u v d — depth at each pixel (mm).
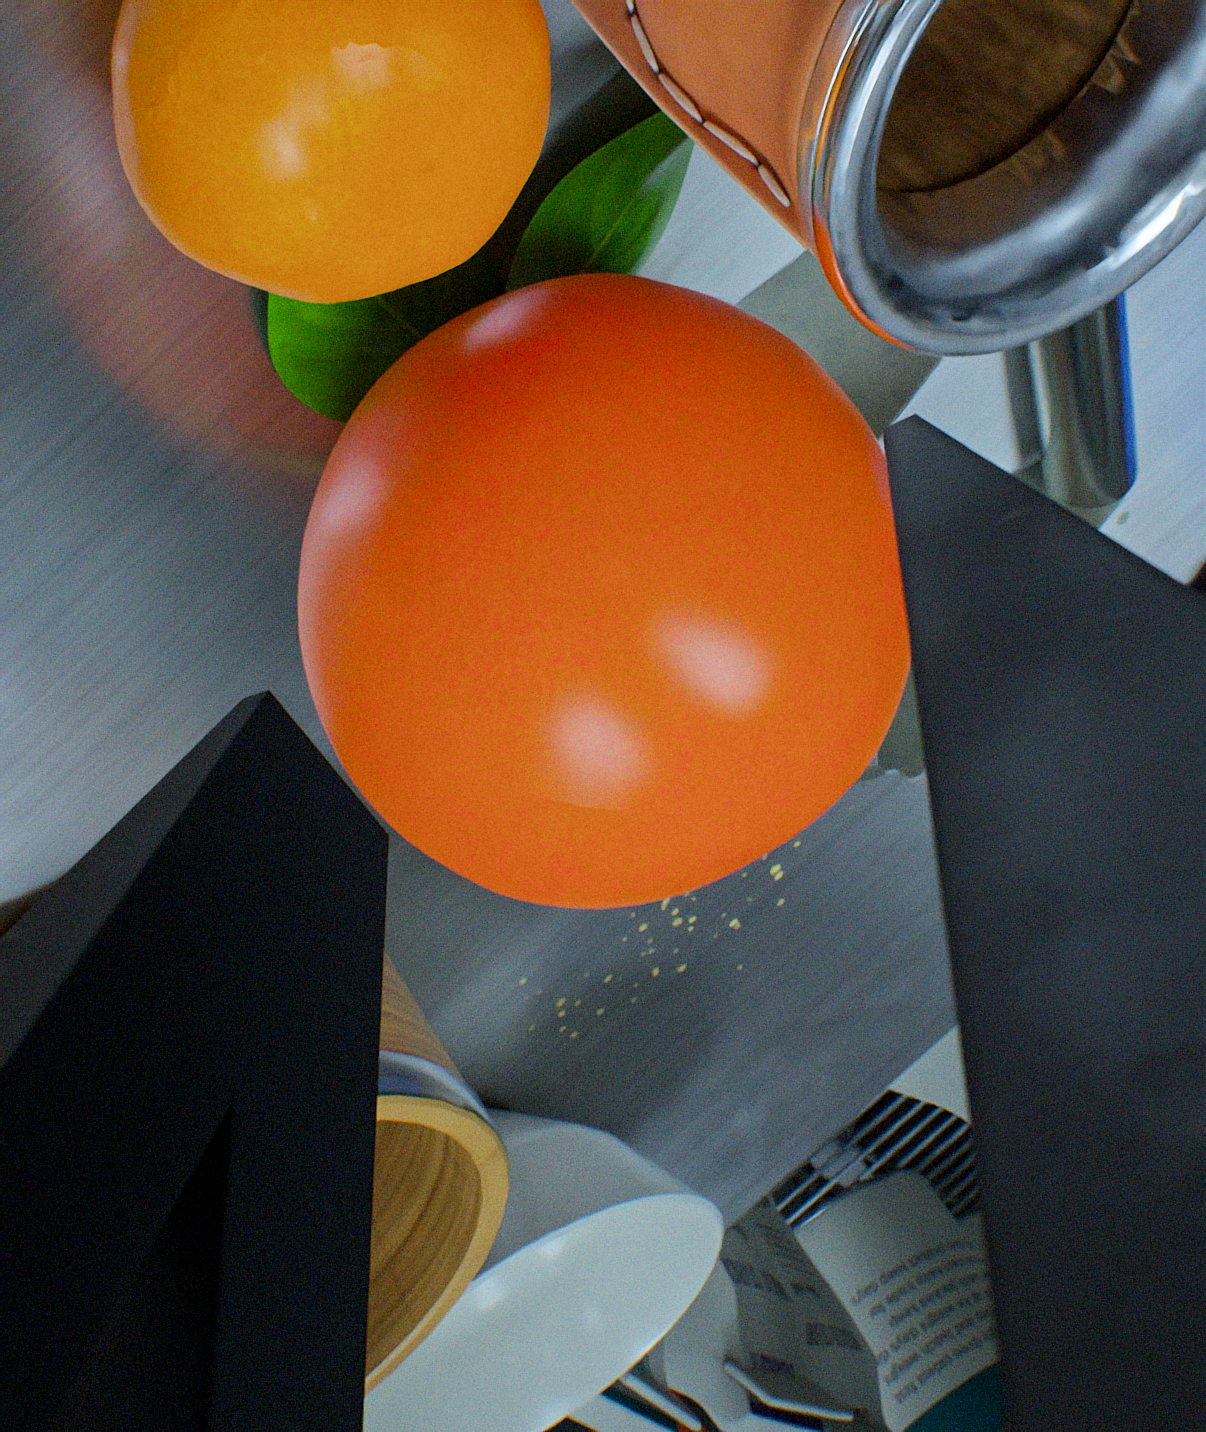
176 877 86
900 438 83
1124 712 58
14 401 326
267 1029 87
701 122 291
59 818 392
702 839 308
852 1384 1111
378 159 268
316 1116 88
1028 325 290
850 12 243
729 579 296
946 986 673
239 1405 79
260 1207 84
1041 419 469
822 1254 1302
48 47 291
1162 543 563
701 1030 596
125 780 396
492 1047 536
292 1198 85
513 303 321
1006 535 71
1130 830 53
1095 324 435
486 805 305
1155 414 519
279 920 91
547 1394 566
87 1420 80
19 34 288
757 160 283
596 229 363
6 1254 72
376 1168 479
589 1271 574
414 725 304
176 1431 78
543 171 357
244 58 260
